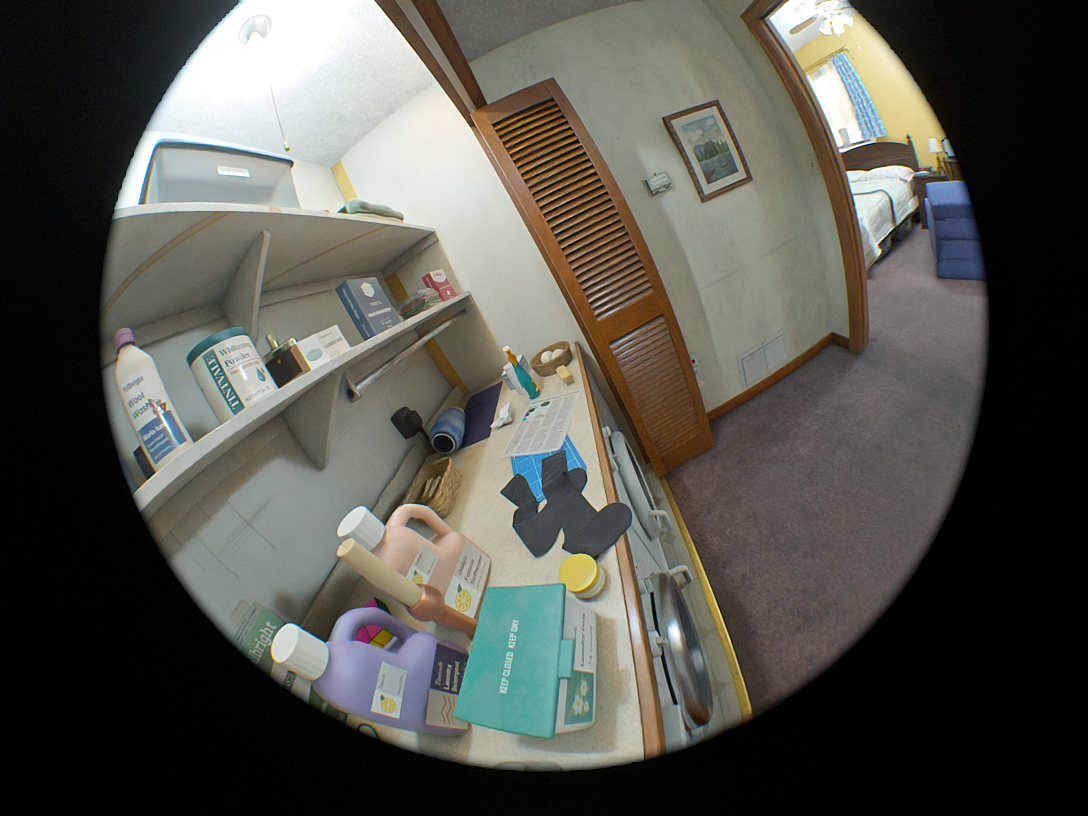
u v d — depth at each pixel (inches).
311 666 2.81
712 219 44.19
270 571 10.81
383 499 25.87
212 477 10.51
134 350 3.94
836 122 70.75
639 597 10.17
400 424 36.11
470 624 9.11
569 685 5.03
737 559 27.14
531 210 36.83
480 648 6.81
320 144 34.96
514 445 29.53
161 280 7.88
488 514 20.82
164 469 3.46
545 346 52.63
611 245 38.90
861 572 11.83
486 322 51.68
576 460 22.48
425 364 51.35
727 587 24.13
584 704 4.55
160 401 4.96
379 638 9.81
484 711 3.81
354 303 23.06
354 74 25.86
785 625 13.87
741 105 36.57
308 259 24.97
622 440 35.13
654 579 17.73
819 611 12.16
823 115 27.21
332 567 16.44
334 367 16.15
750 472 39.23
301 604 11.06
